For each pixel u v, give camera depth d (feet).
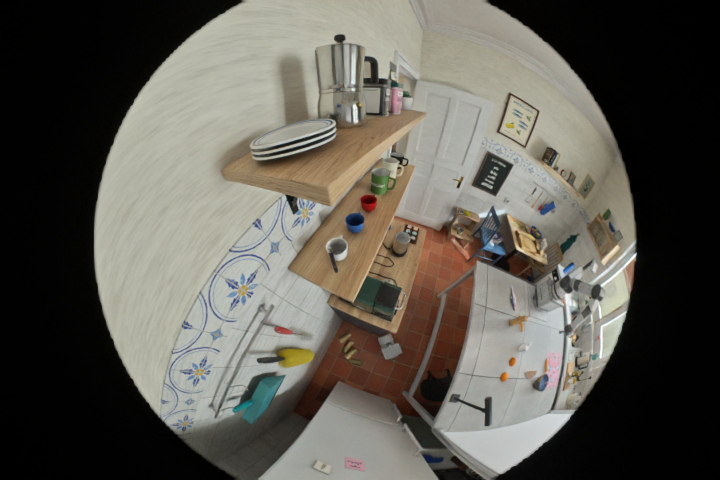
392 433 1.385
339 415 1.711
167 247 0.355
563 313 2.176
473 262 6.794
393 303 2.159
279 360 1.288
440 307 4.882
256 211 0.921
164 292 0.331
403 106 1.737
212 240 0.643
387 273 3.334
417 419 2.508
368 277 2.506
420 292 5.975
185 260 0.477
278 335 1.567
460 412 1.392
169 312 0.347
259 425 1.109
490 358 2.015
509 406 1.064
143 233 0.201
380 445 0.971
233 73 0.270
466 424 1.148
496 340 2.234
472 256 6.424
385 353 4.069
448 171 5.391
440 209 6.975
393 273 3.334
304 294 1.970
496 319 2.533
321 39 0.475
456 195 5.985
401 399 3.457
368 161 0.539
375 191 2.119
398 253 3.482
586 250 2.101
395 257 3.581
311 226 1.639
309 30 0.338
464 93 2.808
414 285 6.168
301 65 0.570
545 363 1.354
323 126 0.529
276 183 0.438
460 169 5.043
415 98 3.706
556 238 4.411
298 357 1.613
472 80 2.521
